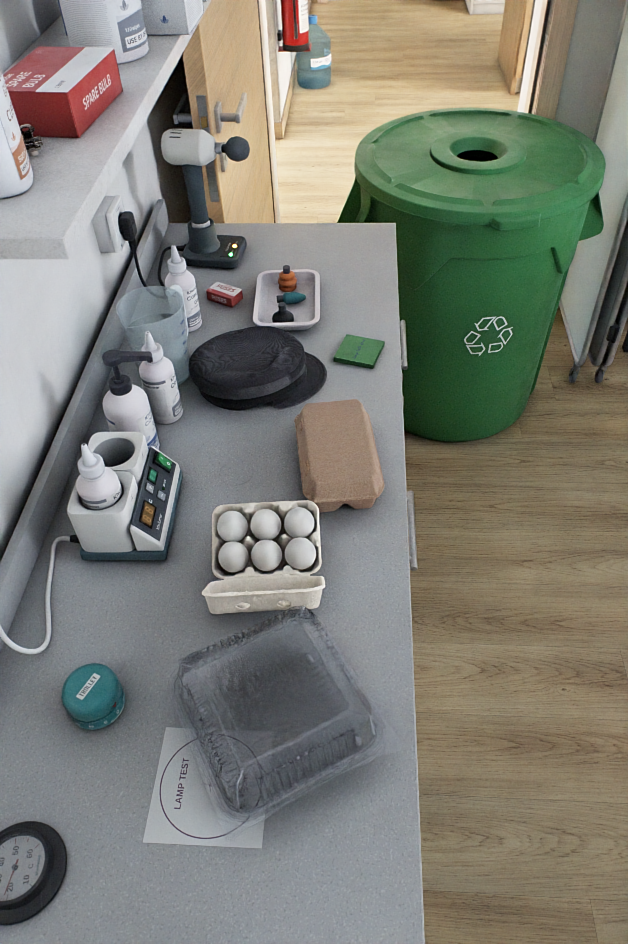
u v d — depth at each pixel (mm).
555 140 2101
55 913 748
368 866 769
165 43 1061
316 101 4661
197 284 1558
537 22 2424
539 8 2399
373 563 1038
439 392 2322
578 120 2490
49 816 814
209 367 1264
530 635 1968
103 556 1043
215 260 1582
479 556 2154
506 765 1731
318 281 1504
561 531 2208
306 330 1430
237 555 979
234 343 1320
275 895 753
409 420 2468
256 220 2311
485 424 2431
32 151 793
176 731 877
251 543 1013
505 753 1751
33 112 818
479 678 1887
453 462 2422
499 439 2490
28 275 1087
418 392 2357
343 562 1041
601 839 1613
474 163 1983
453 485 2352
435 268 1989
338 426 1134
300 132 4332
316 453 1095
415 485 2357
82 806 821
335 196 3756
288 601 937
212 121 1623
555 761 1734
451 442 2488
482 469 2396
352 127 4358
